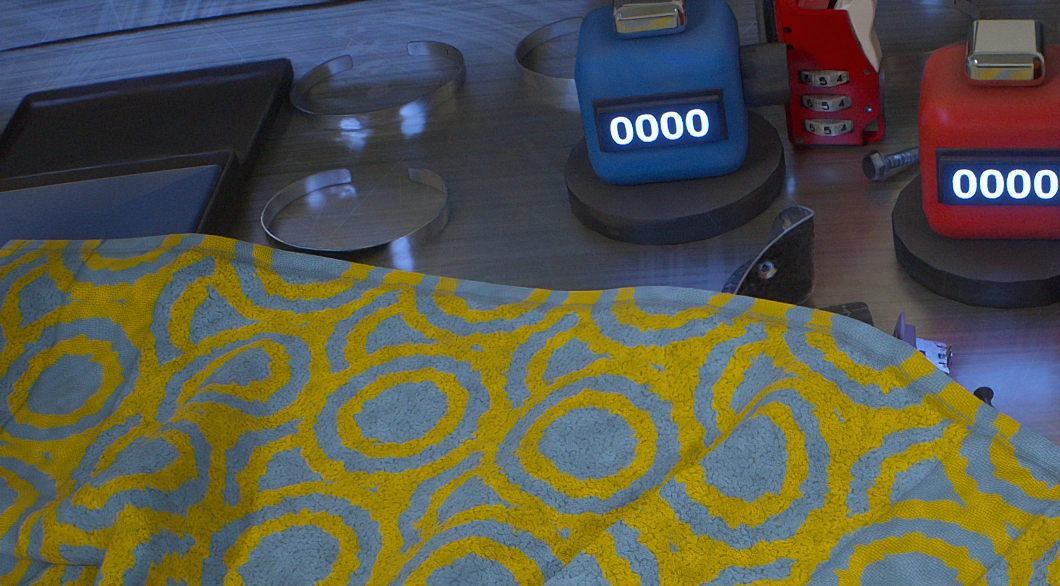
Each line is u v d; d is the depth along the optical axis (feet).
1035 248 1.722
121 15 2.263
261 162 2.008
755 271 1.681
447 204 1.879
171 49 2.229
